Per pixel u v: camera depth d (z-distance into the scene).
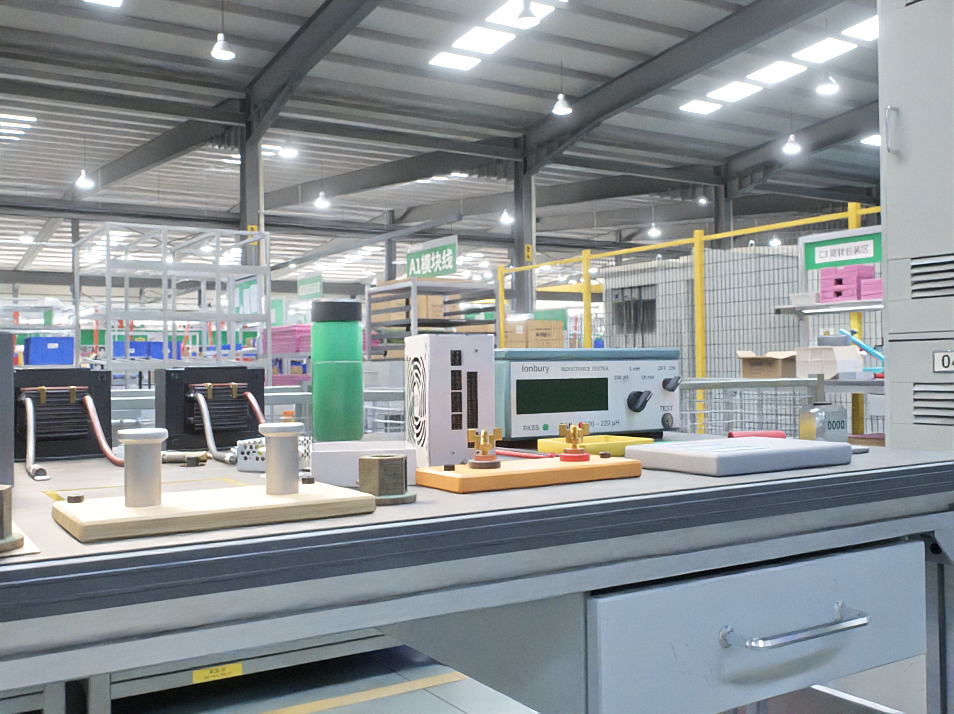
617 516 0.675
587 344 8.216
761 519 0.778
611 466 0.778
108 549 0.503
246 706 2.528
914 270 1.942
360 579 0.586
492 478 0.716
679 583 0.741
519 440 1.082
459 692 2.615
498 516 0.622
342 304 1.237
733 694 0.762
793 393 3.882
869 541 0.854
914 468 0.863
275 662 2.582
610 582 0.692
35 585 0.474
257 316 7.186
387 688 2.653
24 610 0.471
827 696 1.294
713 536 0.748
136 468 0.575
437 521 0.598
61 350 9.518
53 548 0.508
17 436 1.023
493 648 0.809
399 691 2.627
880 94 2.004
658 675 0.720
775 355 5.870
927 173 1.916
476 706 2.505
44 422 1.021
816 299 5.921
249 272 7.162
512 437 1.072
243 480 0.811
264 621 0.553
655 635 0.719
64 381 1.048
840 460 0.865
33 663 0.488
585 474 0.764
